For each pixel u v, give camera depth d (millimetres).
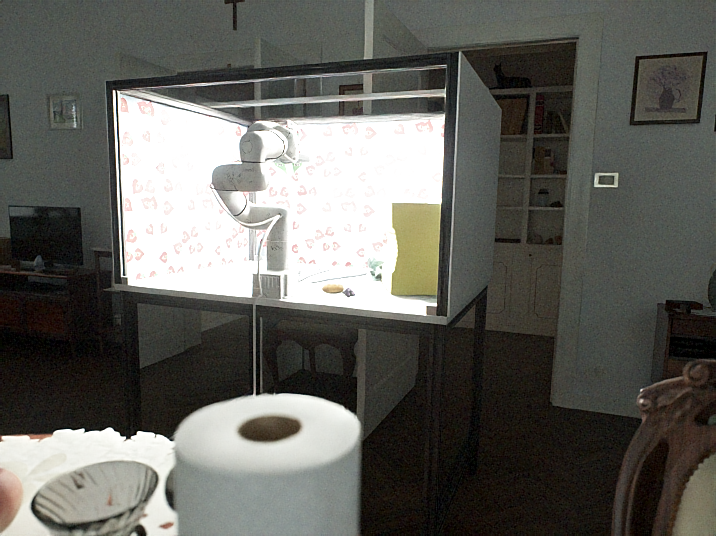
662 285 2809
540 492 2141
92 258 4208
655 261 2807
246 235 2540
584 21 2773
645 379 2895
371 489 2137
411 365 3241
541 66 4799
